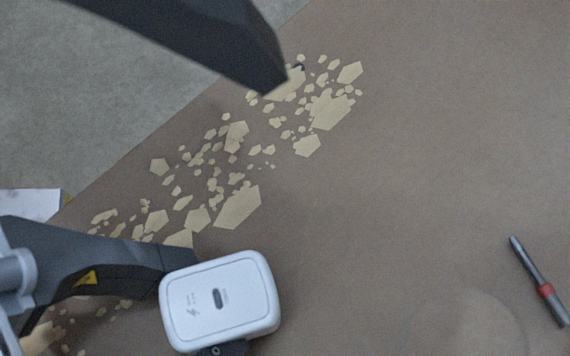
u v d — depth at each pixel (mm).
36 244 212
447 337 272
